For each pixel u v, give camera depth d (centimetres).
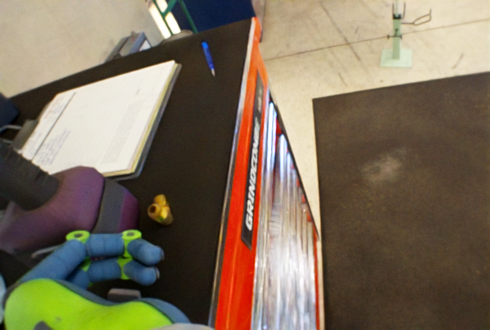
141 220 32.9
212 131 38.1
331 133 172.0
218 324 25.7
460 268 110.8
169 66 48.9
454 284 108.2
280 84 212.9
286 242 63.9
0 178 21.8
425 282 112.2
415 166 143.6
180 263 28.3
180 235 30.2
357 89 187.6
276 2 296.3
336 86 194.8
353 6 249.9
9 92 107.2
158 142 40.2
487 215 118.9
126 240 20.7
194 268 27.5
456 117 152.4
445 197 129.7
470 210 122.5
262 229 47.8
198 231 29.9
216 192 32.1
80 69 144.4
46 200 24.8
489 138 139.2
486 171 130.1
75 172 26.9
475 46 179.7
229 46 49.9
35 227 24.7
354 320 112.5
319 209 146.5
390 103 172.1
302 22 256.7
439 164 140.0
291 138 179.6
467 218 121.0
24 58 114.4
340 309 116.6
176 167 36.2
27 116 60.9
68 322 10.9
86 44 149.5
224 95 41.9
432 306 106.4
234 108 39.5
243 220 35.3
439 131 150.8
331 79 200.4
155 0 162.4
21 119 61.1
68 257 17.7
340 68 204.5
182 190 33.7
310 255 99.4
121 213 29.5
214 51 50.4
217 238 28.9
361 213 138.3
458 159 138.2
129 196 31.7
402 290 113.3
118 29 176.0
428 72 178.3
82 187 26.2
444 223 123.2
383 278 118.4
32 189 23.7
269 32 262.2
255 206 41.0
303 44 235.2
